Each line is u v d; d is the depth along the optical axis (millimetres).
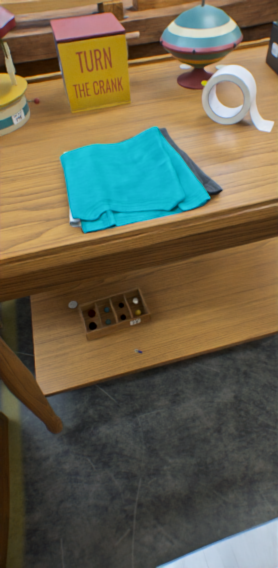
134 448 1019
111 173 547
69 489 959
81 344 1022
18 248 472
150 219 504
